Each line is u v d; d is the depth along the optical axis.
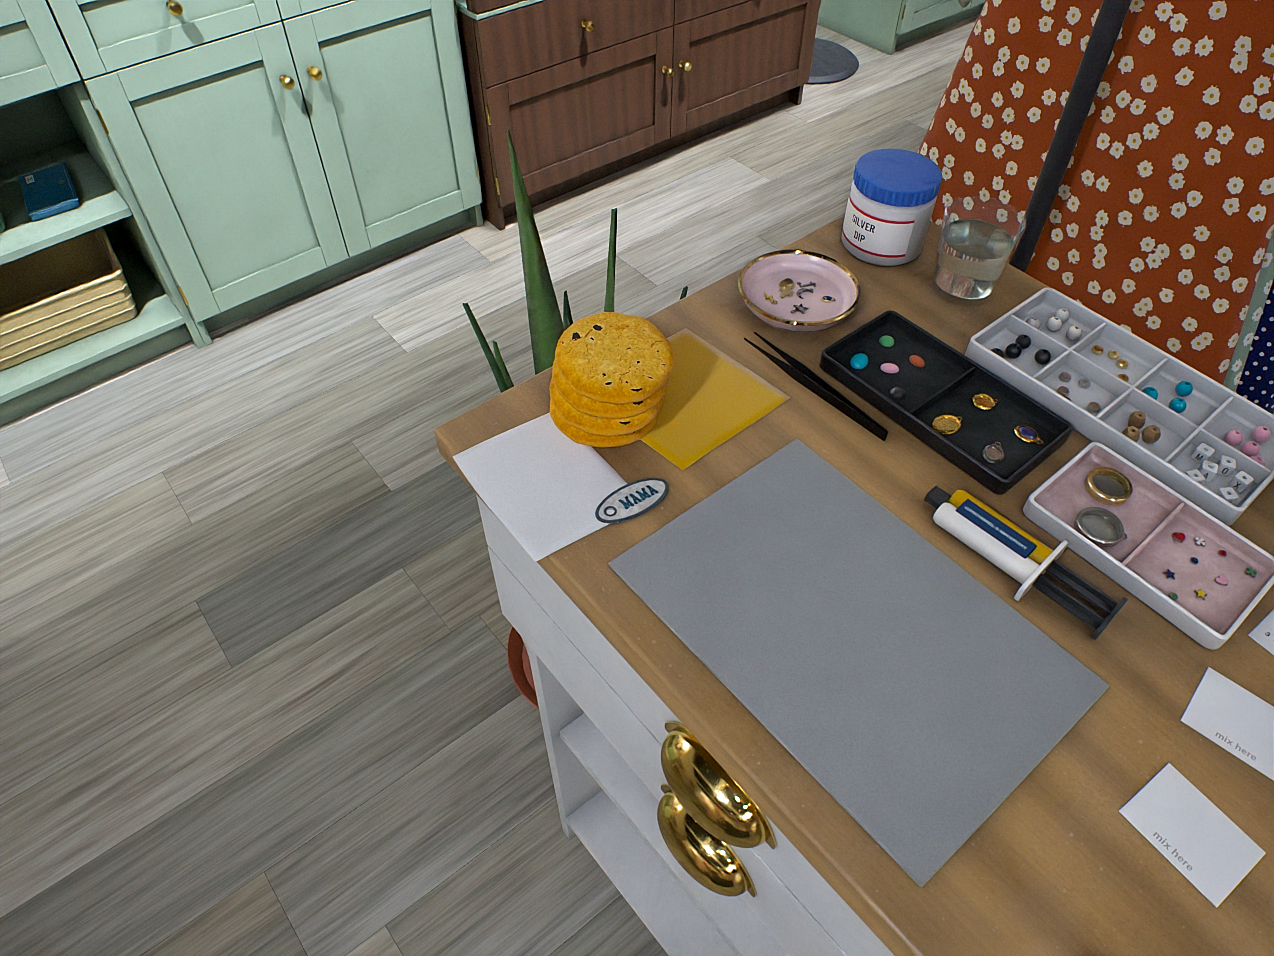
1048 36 0.961
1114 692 0.482
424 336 2.069
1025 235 0.992
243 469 1.792
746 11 2.420
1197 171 0.901
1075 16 0.927
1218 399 0.625
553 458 0.599
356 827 1.311
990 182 1.112
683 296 0.953
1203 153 0.887
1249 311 0.997
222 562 1.637
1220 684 0.483
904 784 0.446
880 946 0.466
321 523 1.699
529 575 0.662
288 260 2.040
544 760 1.382
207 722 1.422
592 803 1.239
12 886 1.244
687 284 2.200
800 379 0.646
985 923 0.403
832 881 0.434
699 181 2.527
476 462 0.597
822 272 0.729
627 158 2.555
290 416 1.894
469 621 1.552
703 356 0.668
